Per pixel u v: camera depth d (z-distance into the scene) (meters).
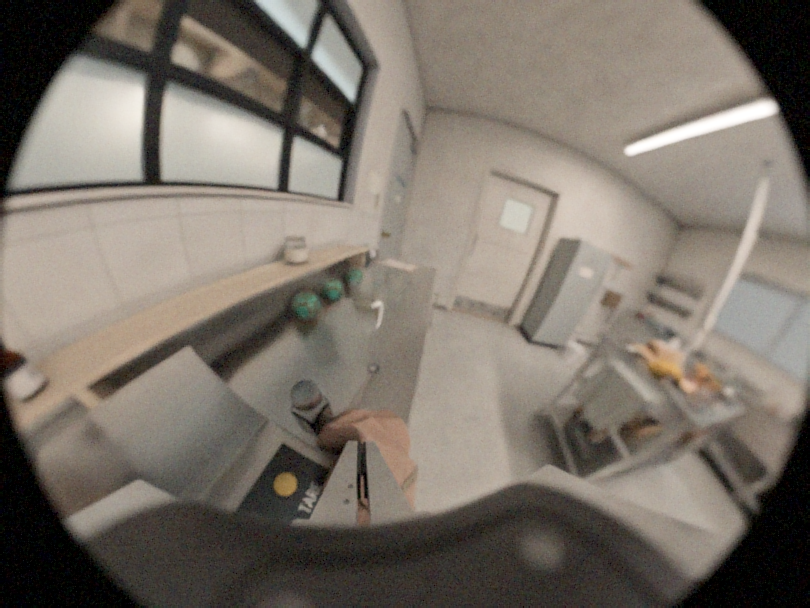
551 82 0.573
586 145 1.019
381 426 0.184
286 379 0.233
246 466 0.084
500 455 0.722
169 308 0.157
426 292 0.706
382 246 1.524
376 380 0.281
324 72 0.335
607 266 1.286
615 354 0.541
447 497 0.518
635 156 0.700
